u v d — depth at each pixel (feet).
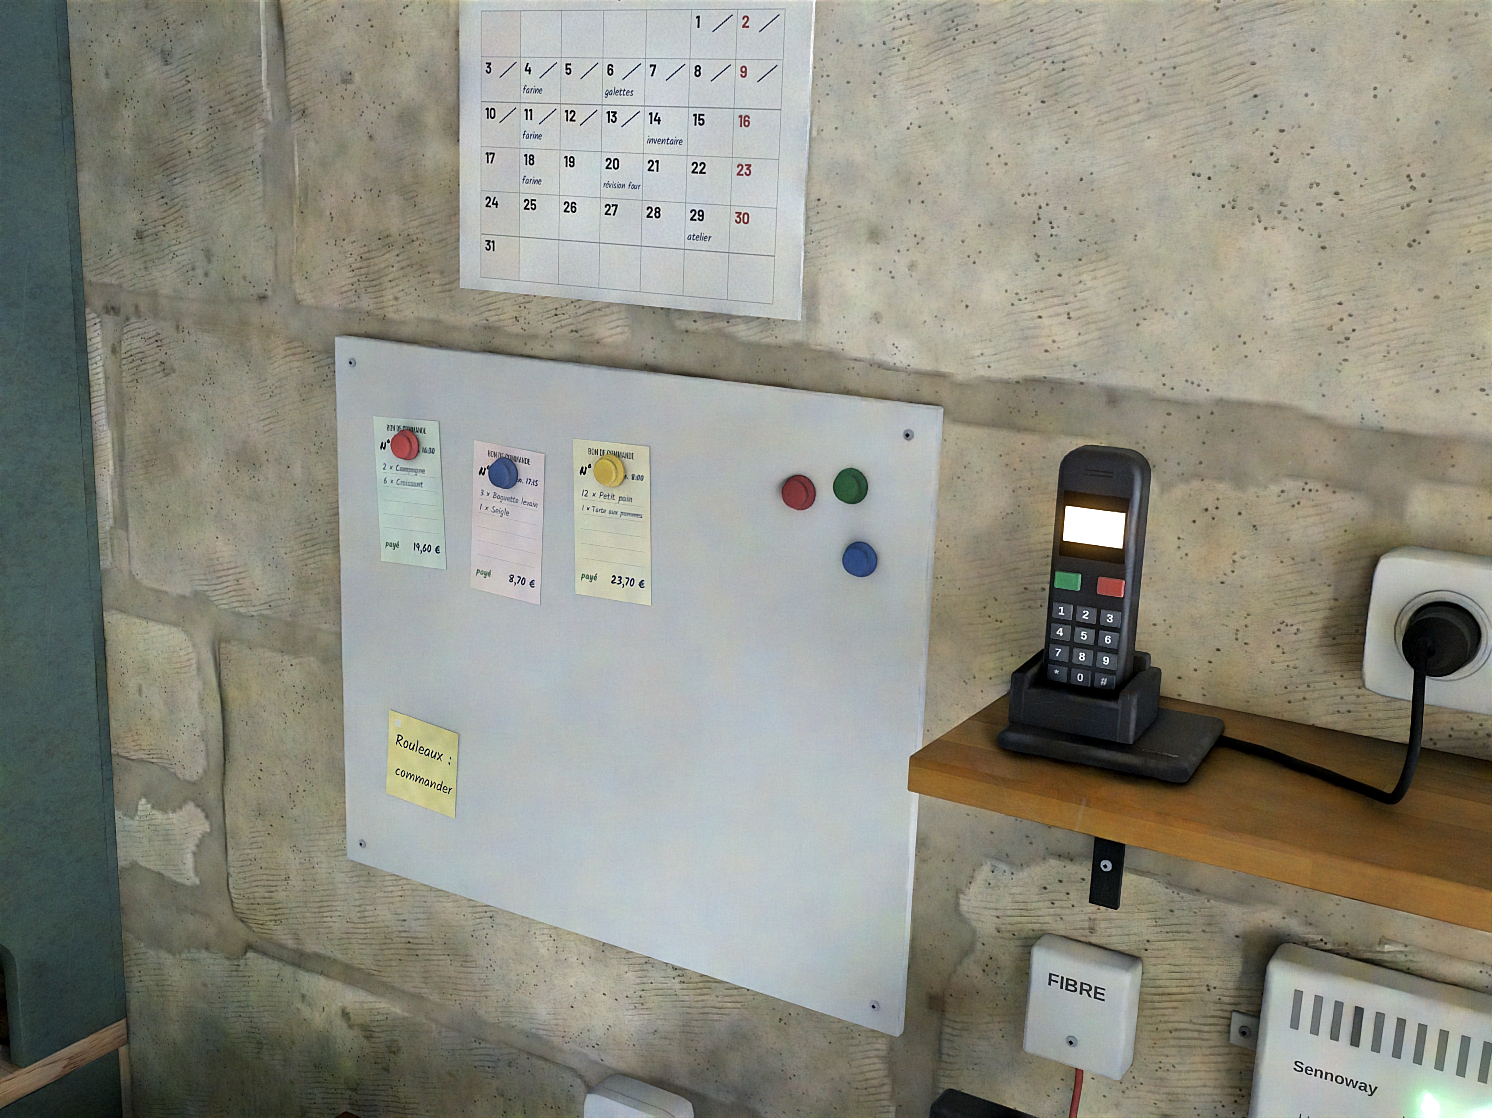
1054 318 3.550
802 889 4.103
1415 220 3.158
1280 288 3.302
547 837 4.496
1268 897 3.574
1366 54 3.147
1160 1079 3.766
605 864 4.410
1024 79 3.492
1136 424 3.533
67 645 5.235
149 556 5.194
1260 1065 3.483
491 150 4.176
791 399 3.857
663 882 4.322
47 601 5.147
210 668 5.161
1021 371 3.626
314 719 4.945
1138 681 3.178
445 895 4.811
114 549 5.282
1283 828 2.885
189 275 4.863
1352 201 3.207
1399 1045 3.321
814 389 3.913
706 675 4.128
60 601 5.187
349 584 4.694
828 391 3.895
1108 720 3.140
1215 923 3.631
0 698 5.058
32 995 5.328
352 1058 5.135
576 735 4.377
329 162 4.516
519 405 4.265
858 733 3.936
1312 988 3.391
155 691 5.286
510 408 4.282
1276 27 3.218
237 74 4.611
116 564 5.298
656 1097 4.467
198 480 5.013
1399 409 3.238
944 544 3.785
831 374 3.881
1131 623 3.163
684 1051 4.466
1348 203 3.212
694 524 4.061
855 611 3.877
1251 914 3.587
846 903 4.045
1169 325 3.427
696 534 4.063
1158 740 3.157
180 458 5.039
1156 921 3.698
